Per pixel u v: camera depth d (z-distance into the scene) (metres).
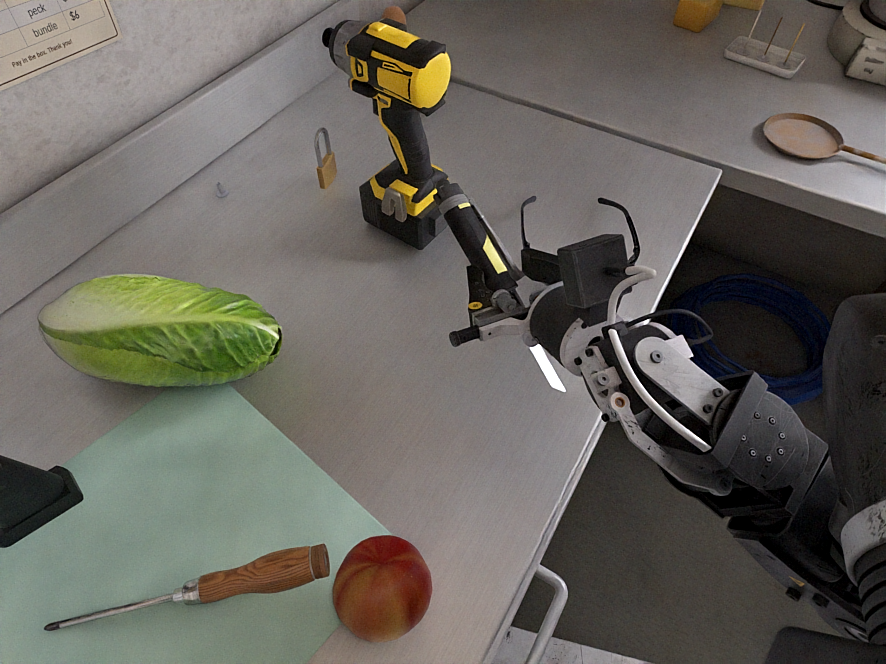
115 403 0.592
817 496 0.370
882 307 0.229
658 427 0.432
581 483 1.453
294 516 0.523
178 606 0.478
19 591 0.484
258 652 0.458
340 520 0.521
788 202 0.835
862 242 1.473
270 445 0.564
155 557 0.501
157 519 0.520
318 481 0.543
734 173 0.846
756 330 1.497
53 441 0.566
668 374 0.376
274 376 0.614
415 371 0.620
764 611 1.283
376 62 0.572
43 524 0.515
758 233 1.598
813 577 0.377
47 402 0.592
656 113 0.916
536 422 0.585
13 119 0.605
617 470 1.475
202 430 0.573
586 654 0.806
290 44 0.865
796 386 1.330
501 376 0.617
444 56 0.571
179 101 0.765
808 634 0.229
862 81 0.975
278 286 0.690
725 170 0.850
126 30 0.667
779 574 0.397
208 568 0.496
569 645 0.812
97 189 0.694
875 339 0.219
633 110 0.920
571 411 0.593
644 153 0.854
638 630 1.256
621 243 0.403
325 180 0.788
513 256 0.724
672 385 0.374
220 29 0.774
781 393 1.317
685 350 0.388
